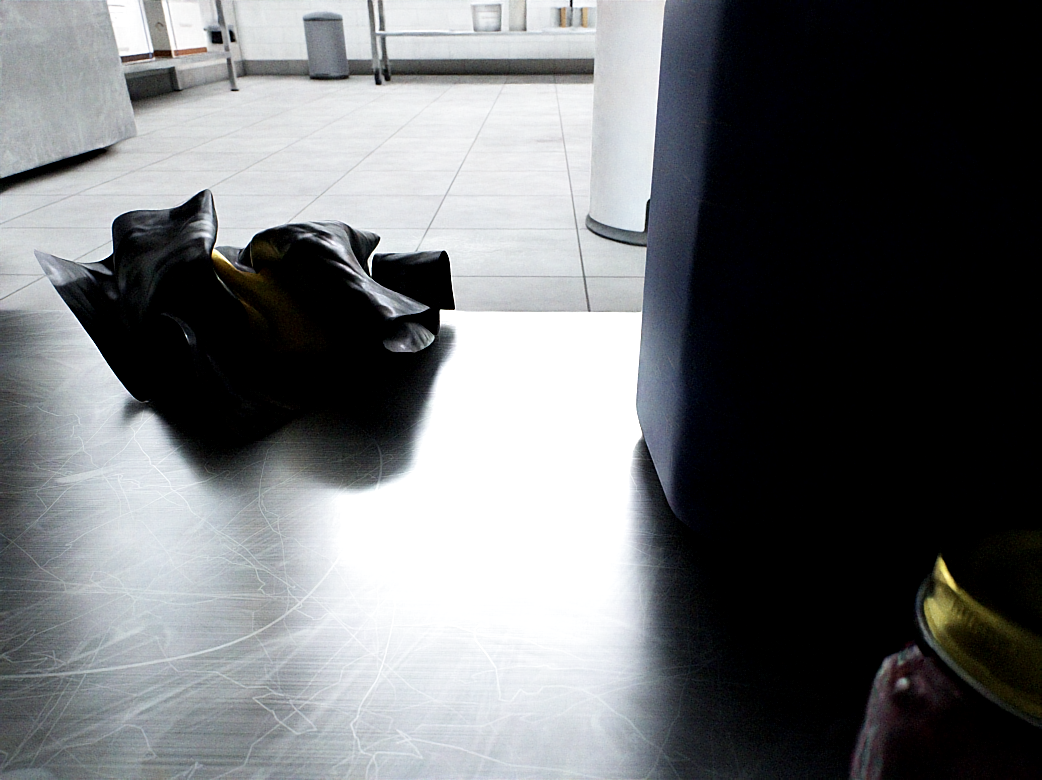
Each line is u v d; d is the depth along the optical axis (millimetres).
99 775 211
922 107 215
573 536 306
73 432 383
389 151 2322
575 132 2661
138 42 3140
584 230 1482
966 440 269
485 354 467
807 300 241
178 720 227
